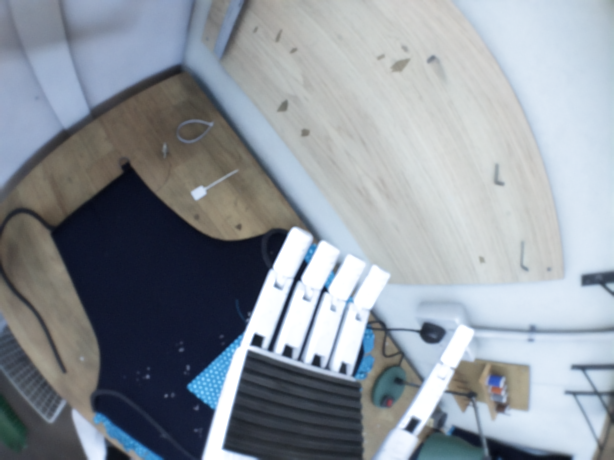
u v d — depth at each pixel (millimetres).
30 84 197
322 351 148
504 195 246
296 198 627
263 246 568
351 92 313
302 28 279
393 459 96
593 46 61
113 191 429
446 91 223
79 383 323
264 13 291
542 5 79
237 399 96
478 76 184
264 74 392
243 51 379
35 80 202
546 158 186
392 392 686
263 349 137
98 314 382
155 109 487
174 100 511
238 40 365
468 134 238
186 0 338
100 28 244
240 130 596
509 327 368
